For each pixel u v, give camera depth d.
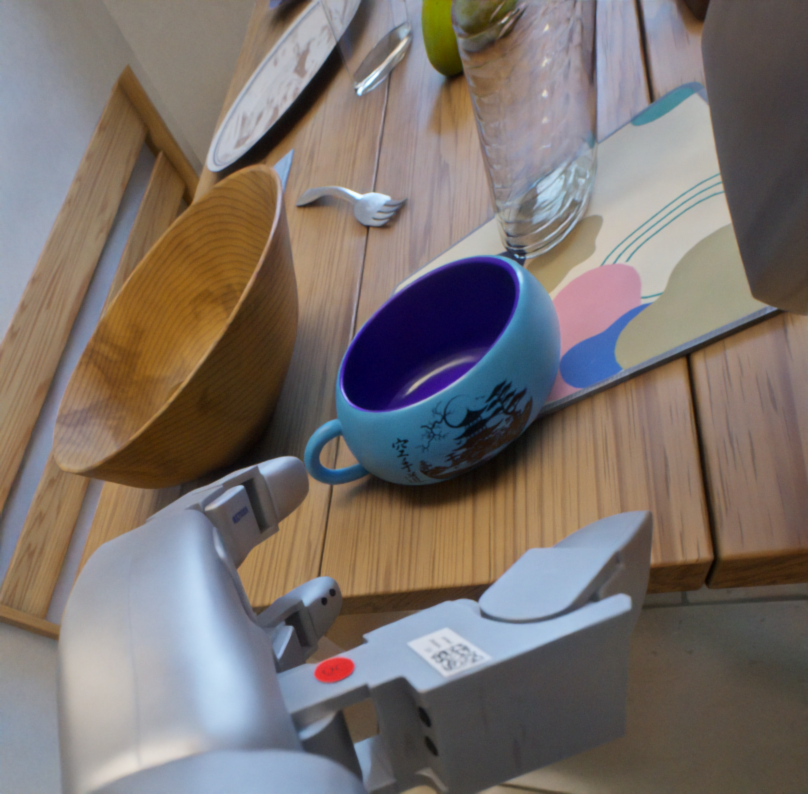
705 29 0.087
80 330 1.050
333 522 0.293
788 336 0.173
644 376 0.201
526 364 0.185
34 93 0.981
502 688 0.065
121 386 0.437
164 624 0.067
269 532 0.161
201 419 0.280
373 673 0.071
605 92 0.267
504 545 0.216
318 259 0.414
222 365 0.257
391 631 0.080
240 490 0.138
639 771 0.686
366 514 0.278
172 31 1.164
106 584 0.079
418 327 0.252
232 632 0.067
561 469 0.211
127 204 1.175
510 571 0.082
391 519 0.264
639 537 0.081
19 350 0.887
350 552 0.276
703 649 0.684
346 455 0.306
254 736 0.054
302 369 0.373
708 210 0.203
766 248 0.082
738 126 0.082
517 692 0.065
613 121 0.256
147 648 0.065
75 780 0.056
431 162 0.353
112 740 0.056
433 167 0.349
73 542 1.016
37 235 0.974
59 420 0.401
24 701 0.916
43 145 0.993
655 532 0.179
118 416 0.436
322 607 0.185
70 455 0.378
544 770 0.762
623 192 0.234
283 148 0.555
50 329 0.940
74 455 0.382
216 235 0.359
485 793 0.807
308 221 0.451
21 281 0.942
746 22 0.076
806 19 0.065
